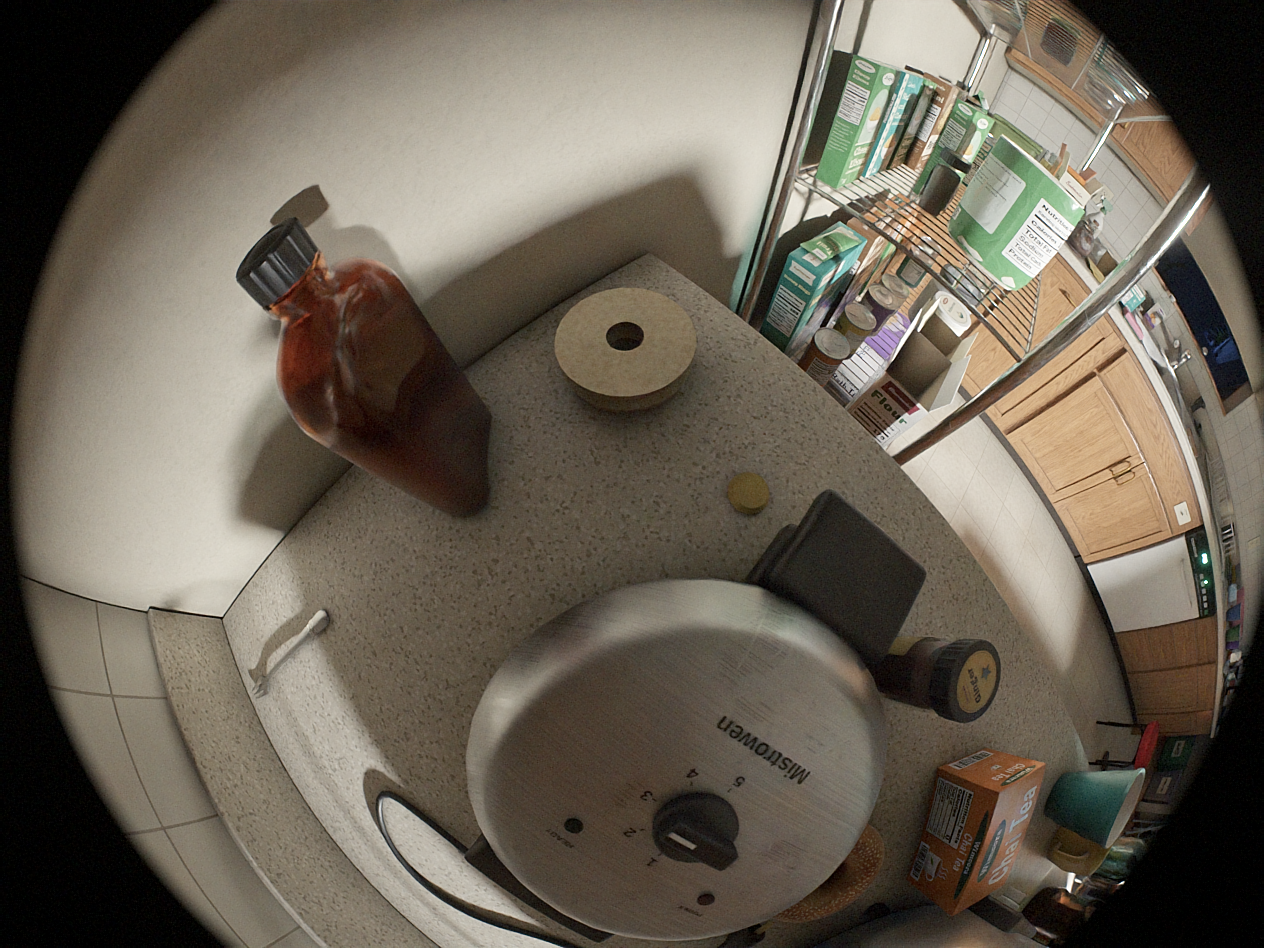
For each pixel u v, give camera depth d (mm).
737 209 385
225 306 108
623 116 200
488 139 159
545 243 261
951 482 1221
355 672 212
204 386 120
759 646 134
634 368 253
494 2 80
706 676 130
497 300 273
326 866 114
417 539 250
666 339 262
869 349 1010
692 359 279
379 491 262
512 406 287
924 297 717
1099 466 764
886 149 334
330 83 69
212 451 146
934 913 86
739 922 83
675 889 93
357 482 265
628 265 342
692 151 268
